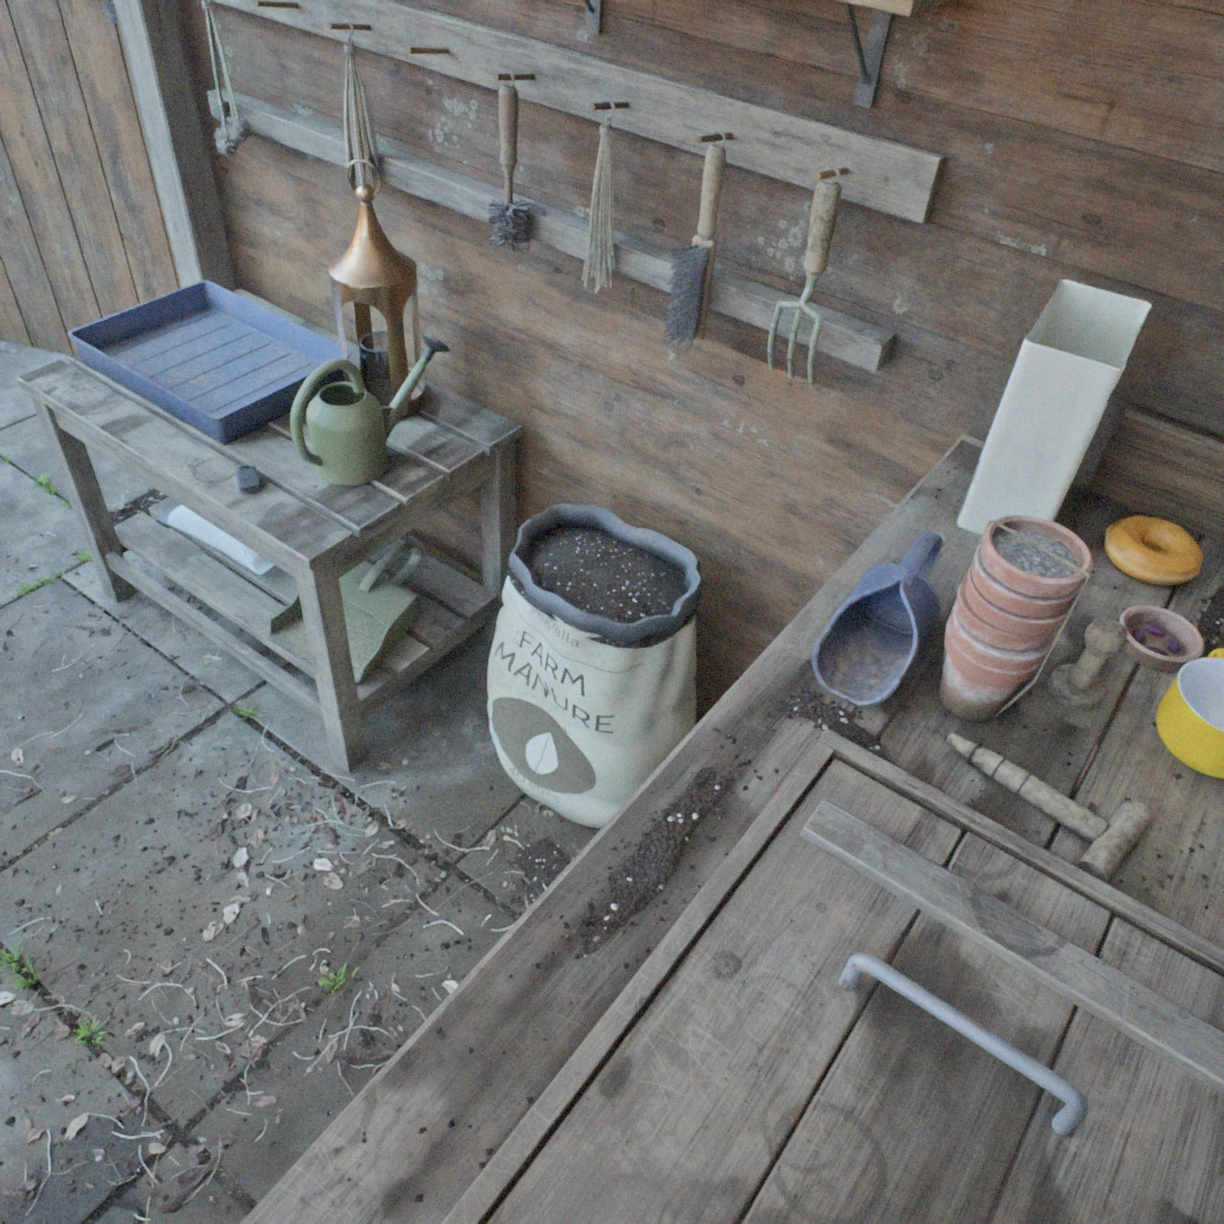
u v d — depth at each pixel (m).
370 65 1.710
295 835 1.863
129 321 2.009
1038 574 0.841
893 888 0.794
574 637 1.596
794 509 1.657
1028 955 0.752
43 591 2.290
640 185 1.510
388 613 1.983
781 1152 0.718
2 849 1.810
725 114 1.343
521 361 1.865
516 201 1.589
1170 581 1.114
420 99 1.681
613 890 0.807
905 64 1.199
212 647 2.199
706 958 0.750
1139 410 1.249
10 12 2.340
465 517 2.231
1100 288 1.202
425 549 2.165
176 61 1.925
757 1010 0.723
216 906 1.753
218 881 1.788
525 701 1.778
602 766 1.740
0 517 2.471
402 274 1.728
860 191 1.287
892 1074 0.695
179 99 1.963
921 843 0.836
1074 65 1.098
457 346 1.949
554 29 1.461
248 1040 1.587
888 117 1.244
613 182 1.536
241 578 2.132
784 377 1.537
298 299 2.186
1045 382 1.042
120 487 2.585
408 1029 1.617
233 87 1.952
